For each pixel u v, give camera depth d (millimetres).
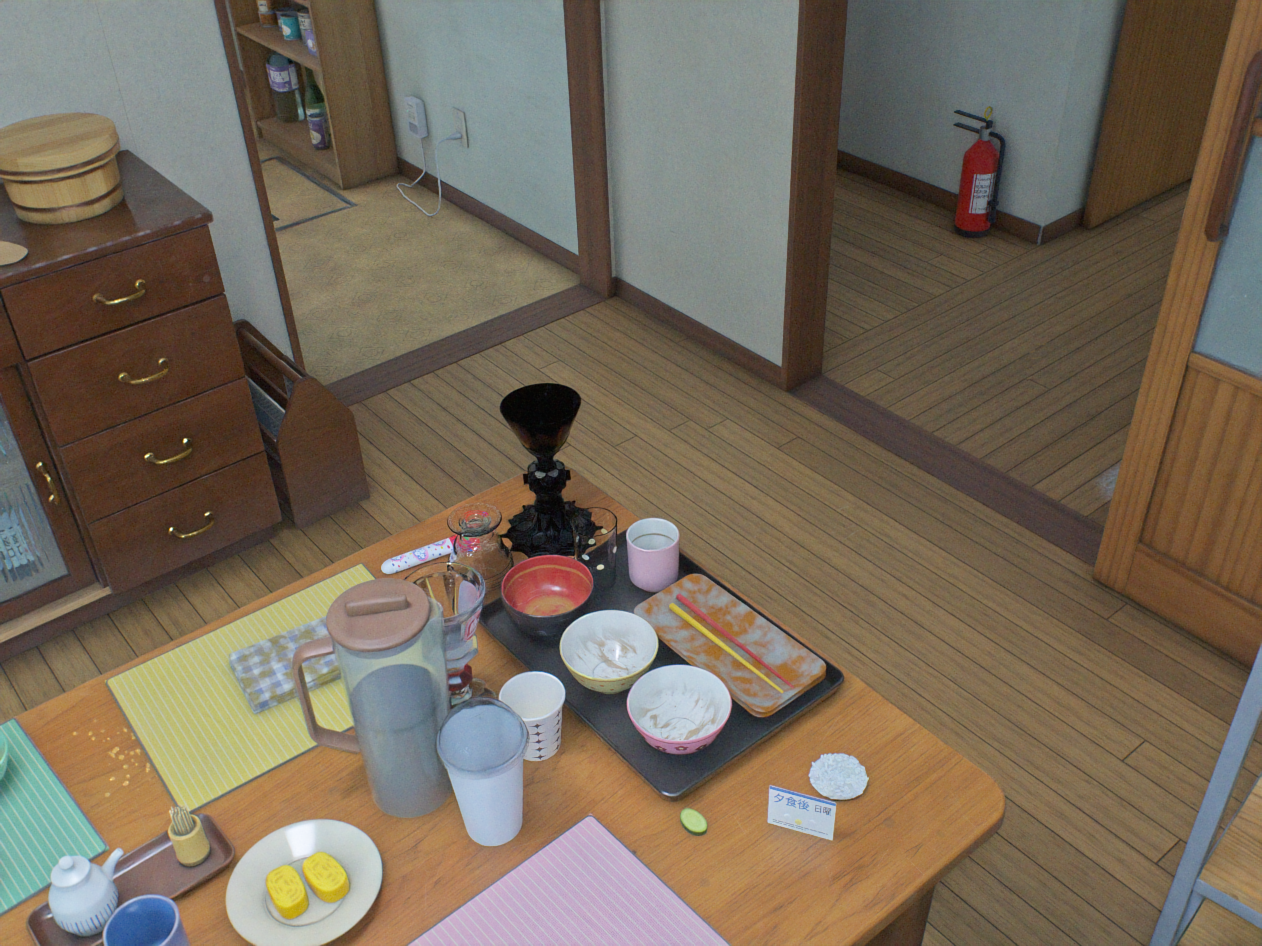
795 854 1286
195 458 2568
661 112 3234
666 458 3057
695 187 3248
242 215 2863
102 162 2294
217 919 1244
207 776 1389
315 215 4275
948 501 2885
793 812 1294
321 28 4115
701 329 3466
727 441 3108
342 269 3937
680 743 1328
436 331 3600
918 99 4076
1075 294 3662
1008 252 3892
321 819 1315
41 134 2314
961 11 3813
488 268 3912
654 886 1256
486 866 1285
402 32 4132
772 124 2929
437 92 4108
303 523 2873
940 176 4132
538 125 3713
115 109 2577
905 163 4228
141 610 2665
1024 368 3341
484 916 1234
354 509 2929
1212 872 1513
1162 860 2083
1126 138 3883
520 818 1311
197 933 1232
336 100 4265
